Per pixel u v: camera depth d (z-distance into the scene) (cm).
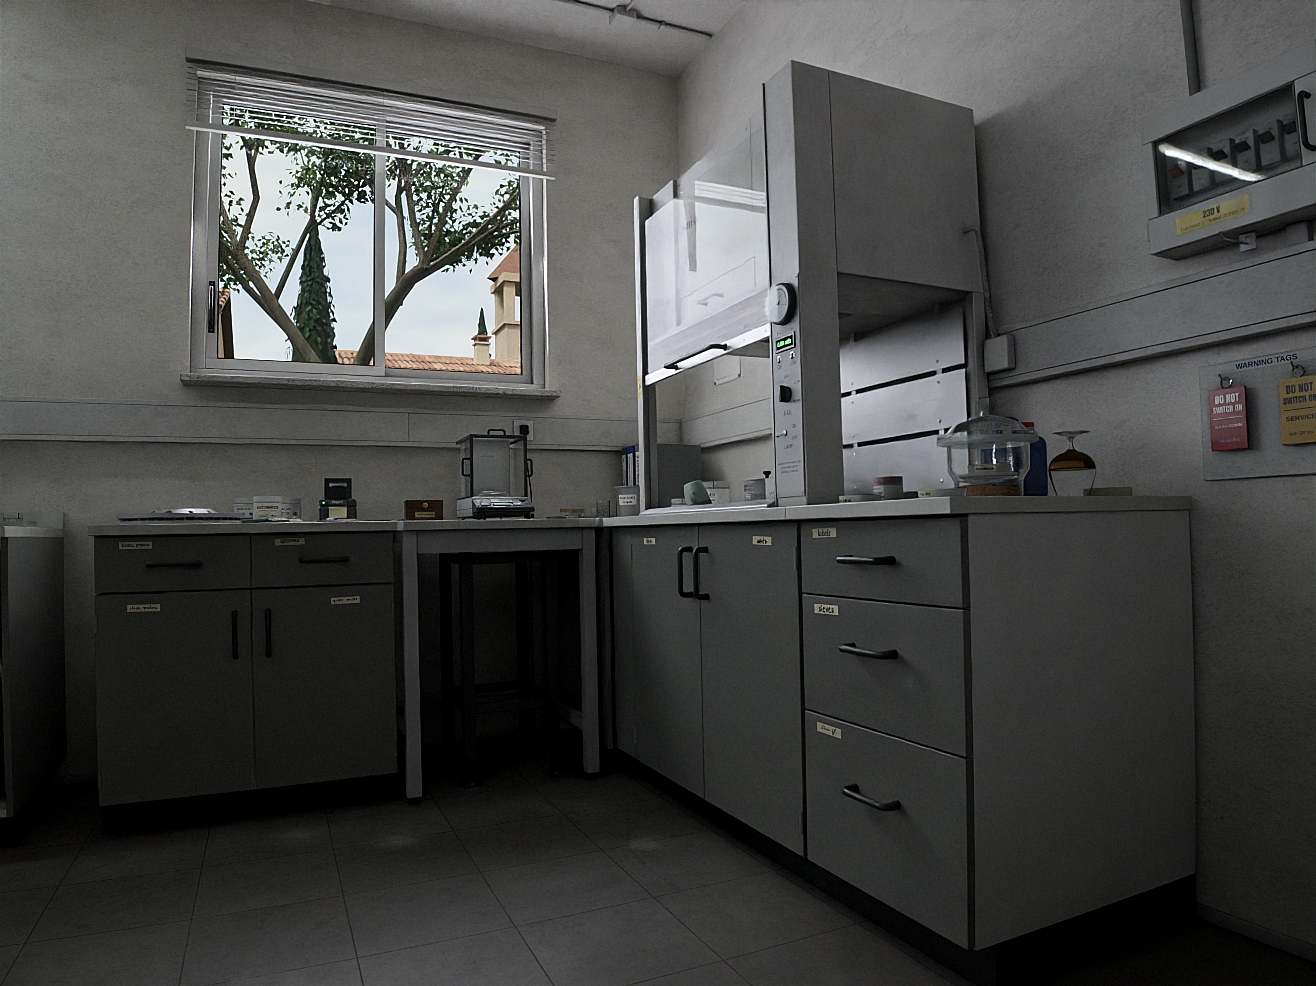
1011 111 216.4
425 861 216.1
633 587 275.6
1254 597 162.1
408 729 263.1
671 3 338.4
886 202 206.9
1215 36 166.3
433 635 339.4
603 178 378.9
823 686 181.8
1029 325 207.5
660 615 256.9
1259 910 159.6
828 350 197.4
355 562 260.2
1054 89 203.8
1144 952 157.7
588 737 288.0
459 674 343.1
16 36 284.1
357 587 260.0
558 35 359.4
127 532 231.4
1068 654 155.4
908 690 157.4
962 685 144.9
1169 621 168.6
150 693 234.6
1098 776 157.9
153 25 303.4
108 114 296.4
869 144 205.5
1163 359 179.7
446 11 339.1
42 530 256.5
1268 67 148.5
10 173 282.7
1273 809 157.9
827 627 180.5
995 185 222.2
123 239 297.6
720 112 358.7
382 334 340.4
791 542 192.5
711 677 227.5
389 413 331.3
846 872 174.2
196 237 312.0
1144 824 163.4
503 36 358.8
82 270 291.7
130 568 234.1
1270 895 157.8
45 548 259.7
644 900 191.1
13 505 280.3
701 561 232.5
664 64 385.1
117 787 229.9
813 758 185.1
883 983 152.0
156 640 235.9
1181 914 167.8
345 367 333.9
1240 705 164.4
